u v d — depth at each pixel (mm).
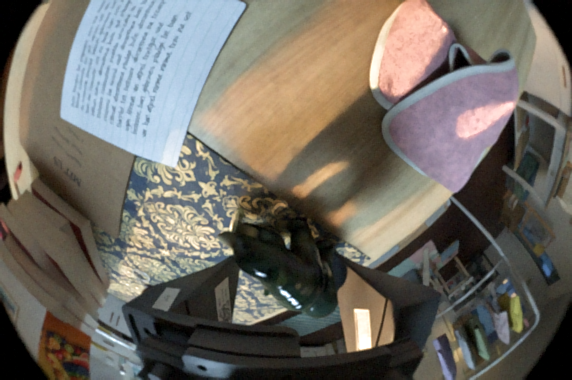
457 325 1993
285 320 2073
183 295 56
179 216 130
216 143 106
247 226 115
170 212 127
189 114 93
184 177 114
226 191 123
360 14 72
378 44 80
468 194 1256
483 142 75
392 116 99
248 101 96
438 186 147
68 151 80
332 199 138
